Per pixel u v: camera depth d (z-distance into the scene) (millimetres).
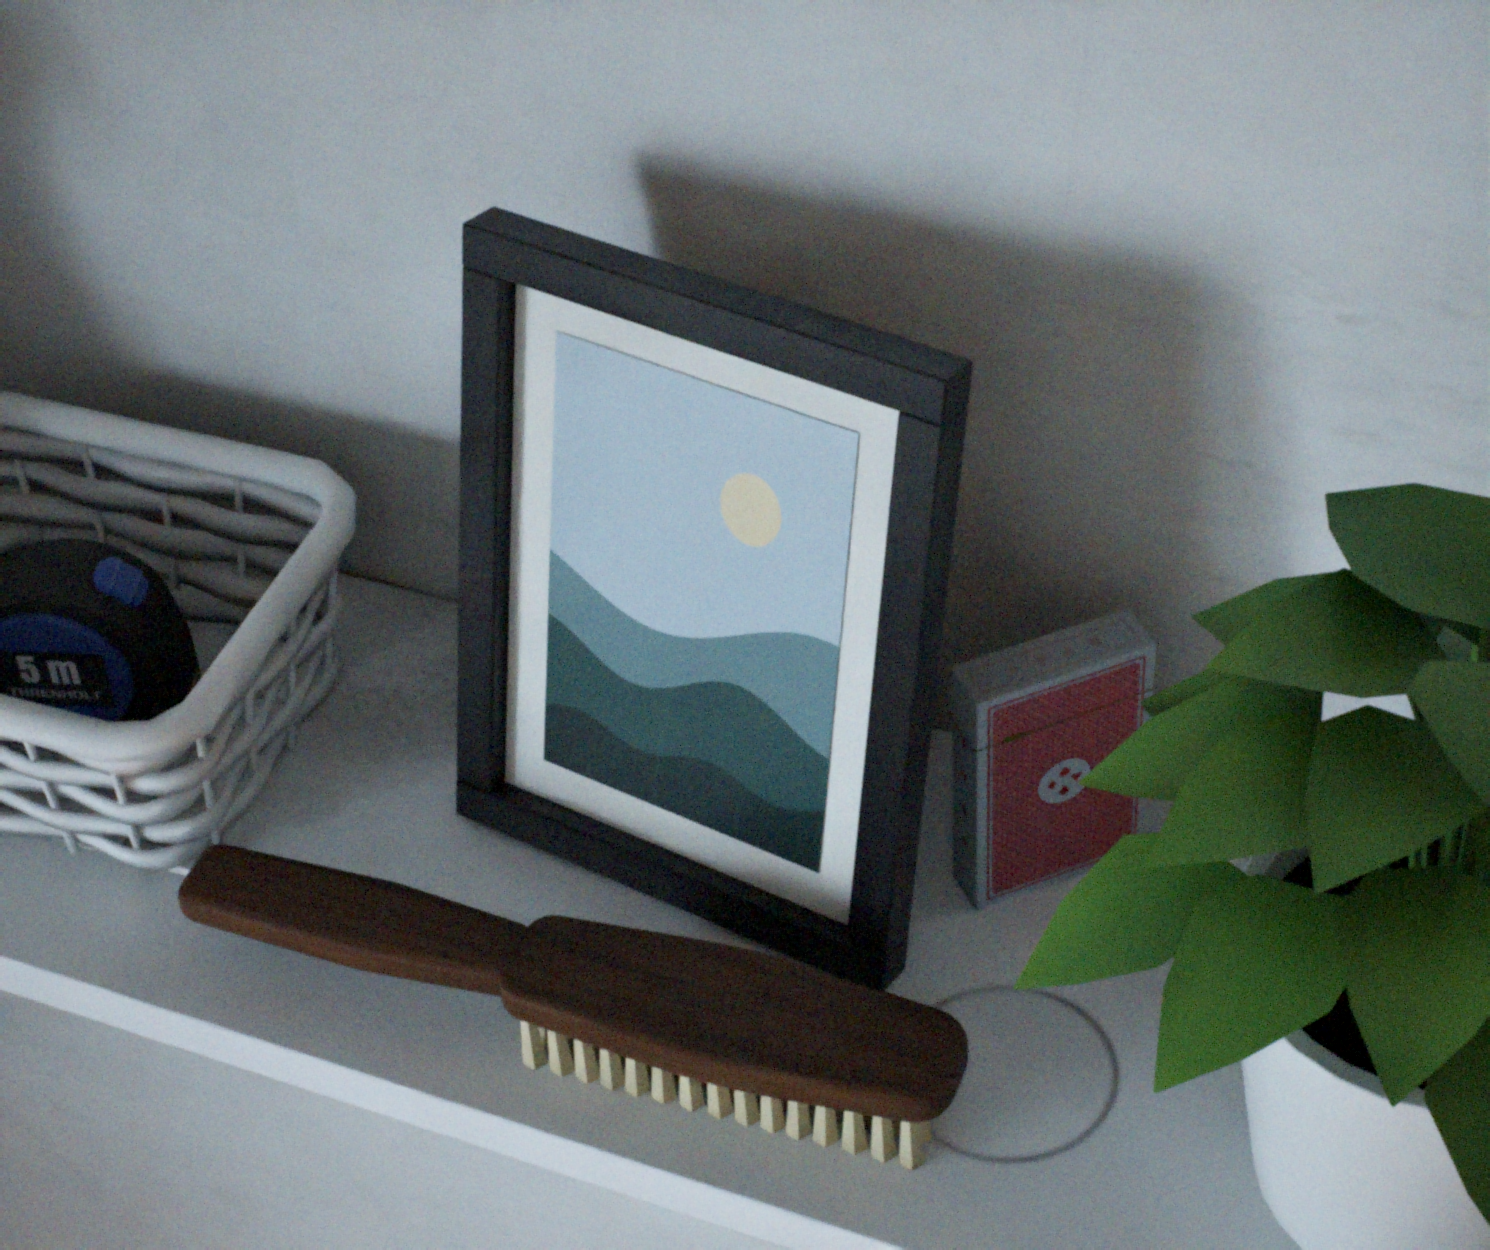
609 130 877
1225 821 716
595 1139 865
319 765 985
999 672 872
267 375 1009
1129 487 885
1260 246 809
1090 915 768
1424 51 750
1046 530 909
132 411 1050
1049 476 895
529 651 923
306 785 979
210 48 921
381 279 956
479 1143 885
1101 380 862
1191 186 806
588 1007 859
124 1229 1463
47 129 974
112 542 1076
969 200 839
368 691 1011
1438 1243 783
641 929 881
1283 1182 806
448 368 970
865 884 879
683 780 911
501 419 879
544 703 929
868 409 813
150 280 1002
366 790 976
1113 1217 835
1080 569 914
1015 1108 865
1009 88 809
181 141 952
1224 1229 830
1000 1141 857
